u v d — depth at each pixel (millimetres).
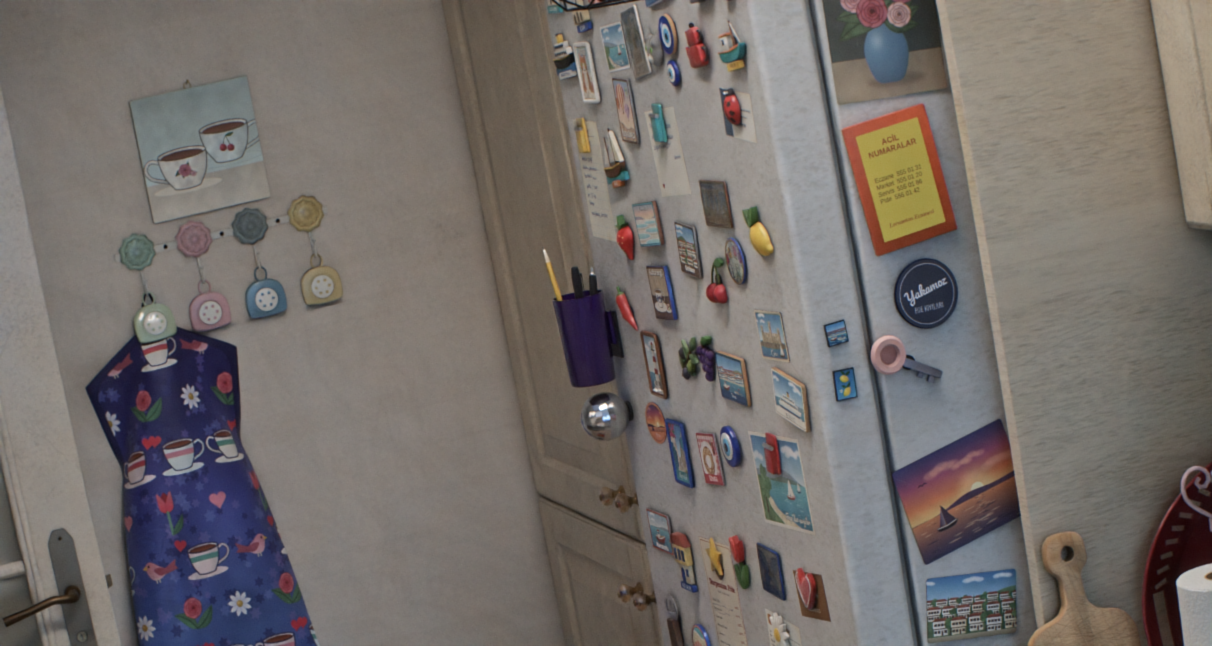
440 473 4613
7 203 4166
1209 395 2858
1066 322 2793
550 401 4435
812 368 2815
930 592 2890
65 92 4314
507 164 4329
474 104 4431
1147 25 2760
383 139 4480
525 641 4711
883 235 2795
